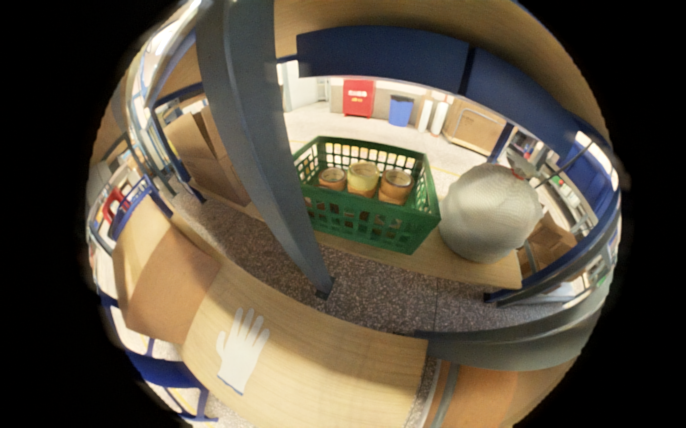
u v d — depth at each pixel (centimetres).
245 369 15.8
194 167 41.4
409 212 25.5
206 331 18.9
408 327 38.3
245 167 9.3
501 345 8.0
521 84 12.2
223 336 19.5
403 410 12.3
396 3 9.7
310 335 23.9
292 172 12.8
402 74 23.4
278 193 11.7
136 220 15.0
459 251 33.9
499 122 106.5
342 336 24.3
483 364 8.5
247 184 11.0
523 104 15.0
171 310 13.8
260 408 10.1
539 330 5.2
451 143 157.2
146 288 9.0
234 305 25.3
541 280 20.0
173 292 15.6
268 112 7.7
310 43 21.5
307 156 46.0
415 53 18.9
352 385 17.2
